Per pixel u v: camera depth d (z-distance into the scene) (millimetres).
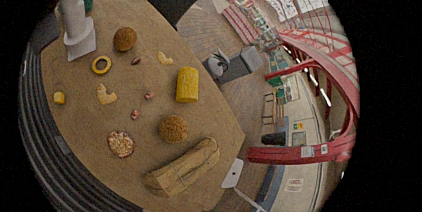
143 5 393
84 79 217
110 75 276
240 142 614
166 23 460
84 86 216
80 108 199
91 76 234
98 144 214
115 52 293
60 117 142
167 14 929
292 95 5429
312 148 760
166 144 344
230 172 640
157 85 372
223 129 531
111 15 282
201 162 321
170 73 414
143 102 330
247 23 3032
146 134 313
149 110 337
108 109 258
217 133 498
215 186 423
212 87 545
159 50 404
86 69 223
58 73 143
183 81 360
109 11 273
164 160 325
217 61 850
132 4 352
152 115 339
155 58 387
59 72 146
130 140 271
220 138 505
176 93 376
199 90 485
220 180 451
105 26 267
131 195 217
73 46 147
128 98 303
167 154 337
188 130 407
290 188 1572
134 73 328
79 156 160
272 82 3913
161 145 333
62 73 156
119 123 271
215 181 430
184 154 349
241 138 628
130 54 328
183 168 285
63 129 143
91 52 234
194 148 379
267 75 4399
